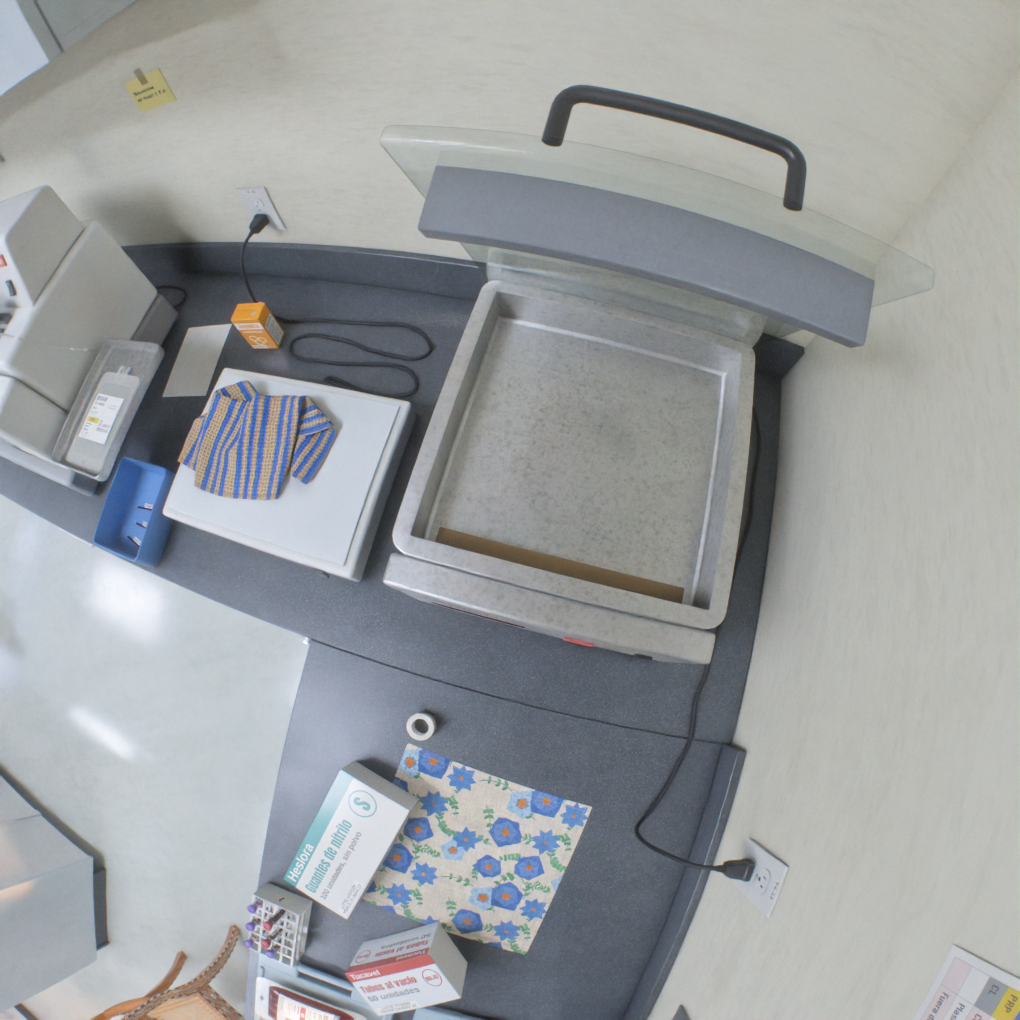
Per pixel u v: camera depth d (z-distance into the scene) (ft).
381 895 2.091
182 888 4.334
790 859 1.443
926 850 0.849
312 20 1.234
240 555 2.570
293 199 2.383
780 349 2.625
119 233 2.729
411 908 2.076
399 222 2.495
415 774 2.284
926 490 1.352
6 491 2.660
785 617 2.217
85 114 1.514
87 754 4.736
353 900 1.898
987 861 0.630
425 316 2.976
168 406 2.824
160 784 4.727
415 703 2.387
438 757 2.313
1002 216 0.916
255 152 2.013
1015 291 0.914
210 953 4.069
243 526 2.382
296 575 2.547
